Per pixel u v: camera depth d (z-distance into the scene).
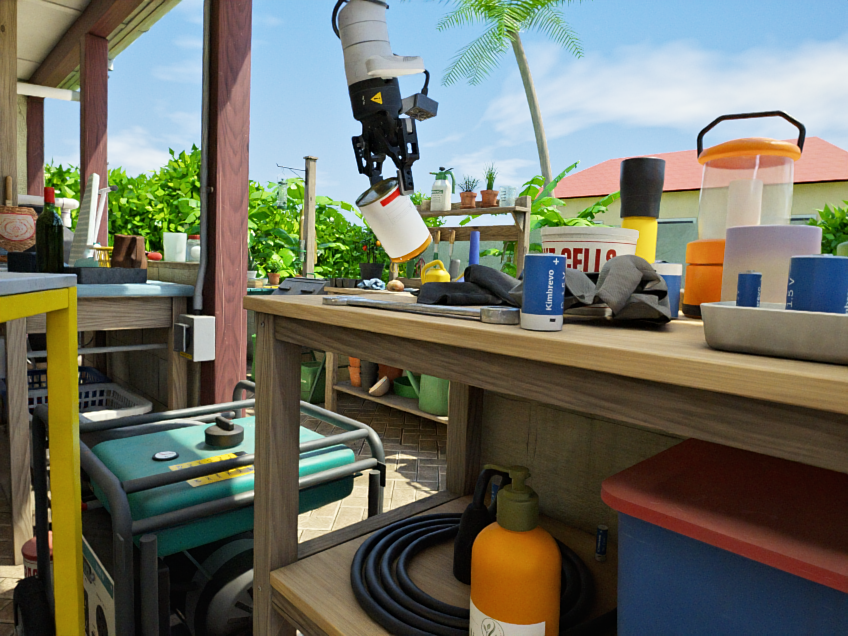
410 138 0.764
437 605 0.639
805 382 0.279
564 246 0.603
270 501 0.713
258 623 0.746
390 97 0.775
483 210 3.002
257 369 0.723
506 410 0.989
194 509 0.902
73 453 0.745
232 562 1.071
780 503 0.385
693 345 0.377
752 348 0.337
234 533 0.985
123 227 9.254
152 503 0.884
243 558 1.077
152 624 0.840
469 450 0.989
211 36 1.839
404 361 0.522
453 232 3.310
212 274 1.880
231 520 0.973
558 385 0.403
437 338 0.468
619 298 0.463
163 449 1.108
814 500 0.392
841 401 0.268
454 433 0.998
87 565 0.952
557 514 0.922
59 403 0.732
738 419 0.317
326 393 3.492
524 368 0.424
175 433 1.213
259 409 0.723
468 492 0.997
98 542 0.981
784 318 0.321
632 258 0.494
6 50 2.895
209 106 1.852
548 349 0.390
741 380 0.301
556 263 0.423
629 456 0.825
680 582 0.373
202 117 1.841
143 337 2.400
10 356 1.611
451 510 0.925
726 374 0.306
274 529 0.720
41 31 3.375
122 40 3.443
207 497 0.938
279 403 0.709
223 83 1.825
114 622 0.851
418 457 2.807
